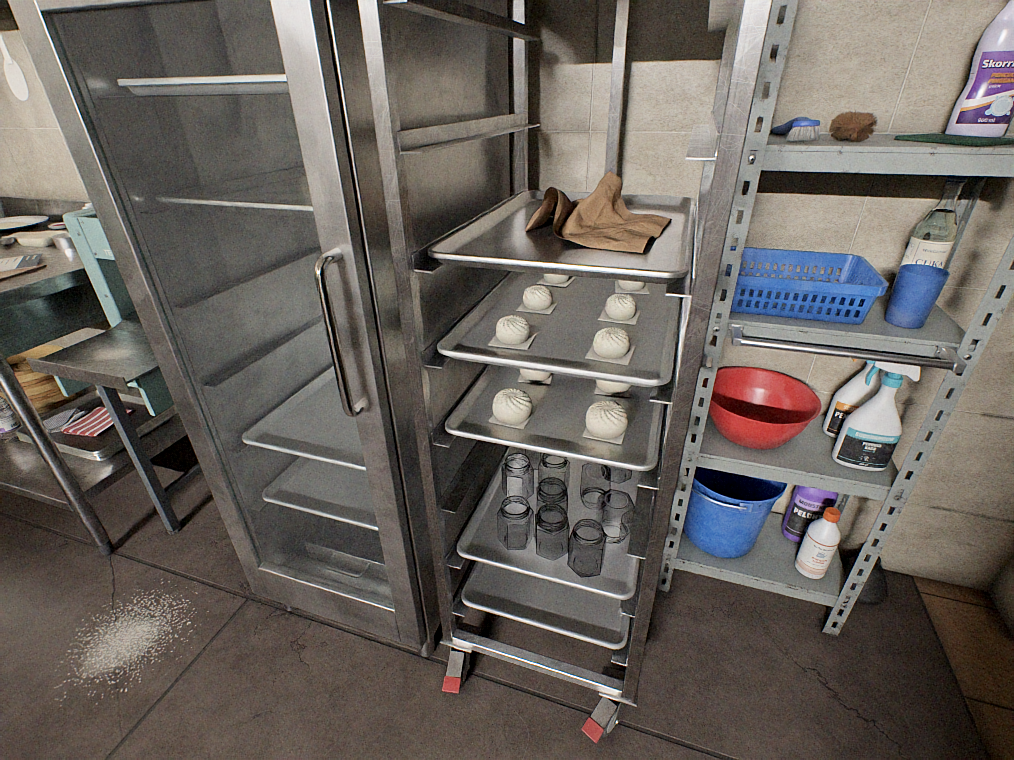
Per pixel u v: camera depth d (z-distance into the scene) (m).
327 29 0.592
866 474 1.104
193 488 1.835
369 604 1.143
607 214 0.943
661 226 0.894
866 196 1.064
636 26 1.050
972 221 1.027
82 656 1.290
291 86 0.614
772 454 1.169
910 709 1.150
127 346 1.218
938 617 1.346
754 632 1.317
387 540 1.002
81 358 1.166
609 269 0.660
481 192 1.094
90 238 1.223
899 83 0.962
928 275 0.957
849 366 1.239
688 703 1.169
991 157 0.766
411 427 0.939
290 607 1.387
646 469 0.799
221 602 1.421
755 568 1.324
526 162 1.169
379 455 0.888
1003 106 0.864
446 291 0.998
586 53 1.102
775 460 1.150
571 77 1.133
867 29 0.940
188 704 1.184
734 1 0.607
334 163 0.645
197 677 1.239
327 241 0.706
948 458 1.269
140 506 1.759
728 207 0.554
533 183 1.272
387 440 0.870
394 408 0.867
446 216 0.949
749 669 1.234
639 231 0.891
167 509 1.605
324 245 0.711
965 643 1.283
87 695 1.206
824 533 1.226
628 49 1.074
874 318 1.002
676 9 1.016
